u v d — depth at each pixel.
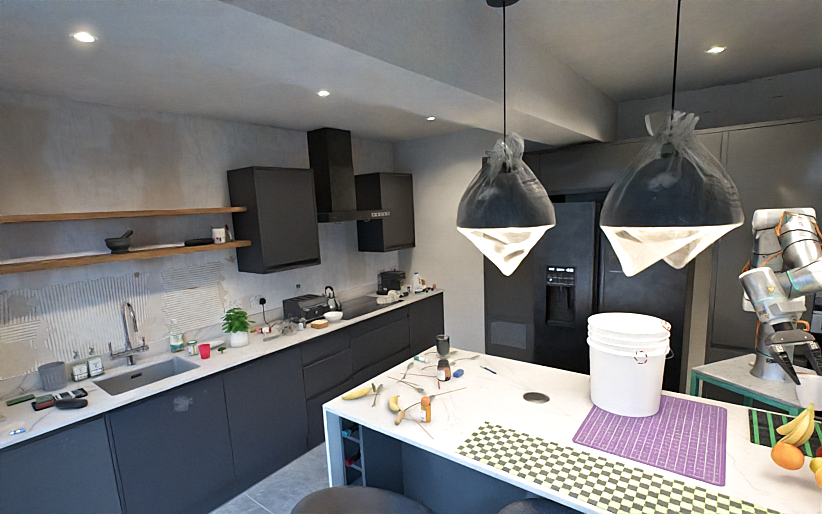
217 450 2.524
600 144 2.725
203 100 2.486
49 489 1.890
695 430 1.564
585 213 2.725
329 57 1.021
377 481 2.015
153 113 2.665
